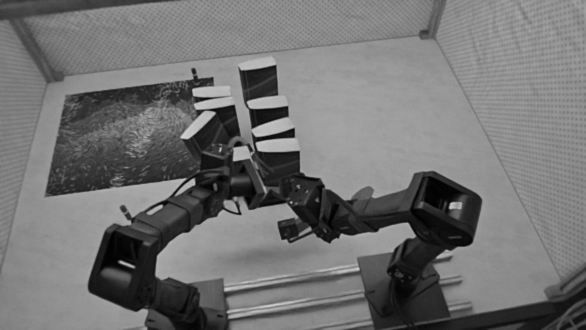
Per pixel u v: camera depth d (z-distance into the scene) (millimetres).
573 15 966
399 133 1426
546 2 1047
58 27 1442
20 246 1203
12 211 1255
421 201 764
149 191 1305
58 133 1441
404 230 1222
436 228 773
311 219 971
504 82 1274
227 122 1298
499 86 1304
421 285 1092
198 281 1115
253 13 1521
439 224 760
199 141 1221
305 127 1444
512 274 1143
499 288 1122
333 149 1390
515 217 1242
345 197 1287
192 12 1480
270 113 1276
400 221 834
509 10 1200
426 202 804
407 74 1587
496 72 1309
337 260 1172
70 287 1134
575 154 1021
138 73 1605
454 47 1554
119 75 1600
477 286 1126
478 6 1357
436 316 1057
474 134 1421
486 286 1125
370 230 896
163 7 1448
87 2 287
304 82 1567
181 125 1455
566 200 1074
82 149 1400
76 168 1357
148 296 739
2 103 1275
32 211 1268
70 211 1267
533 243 1194
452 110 1483
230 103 1263
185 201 858
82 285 1137
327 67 1612
